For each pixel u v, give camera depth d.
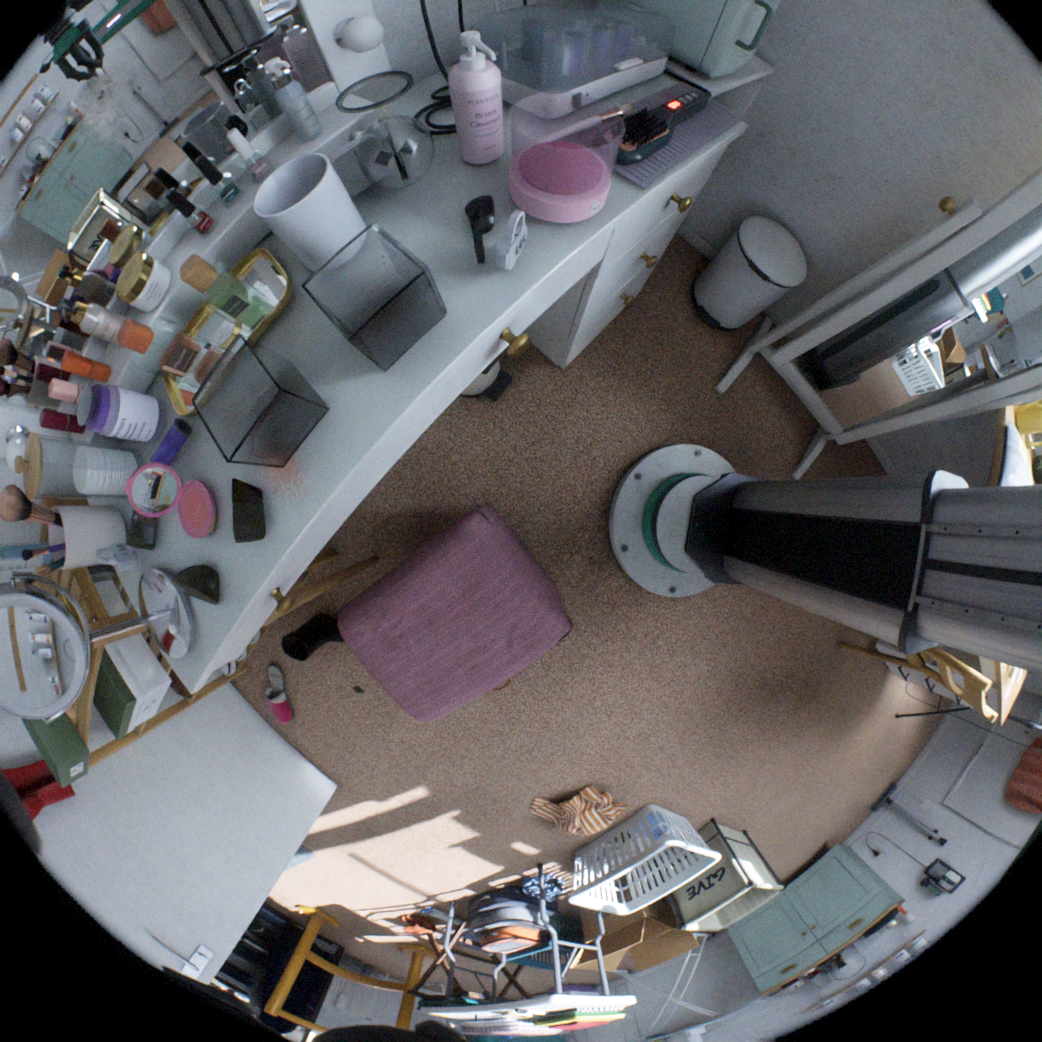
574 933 0.687
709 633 1.006
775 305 1.066
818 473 1.070
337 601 0.994
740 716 0.969
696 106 0.320
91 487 0.206
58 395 0.178
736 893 0.488
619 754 0.952
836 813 0.869
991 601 0.169
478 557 0.586
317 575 1.001
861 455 1.082
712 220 0.992
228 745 0.694
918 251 0.367
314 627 0.869
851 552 0.448
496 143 0.301
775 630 1.007
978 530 0.214
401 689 0.551
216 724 0.724
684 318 1.115
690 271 1.137
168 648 0.245
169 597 0.253
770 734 0.956
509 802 0.920
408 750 0.939
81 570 0.242
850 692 0.971
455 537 0.599
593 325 0.807
